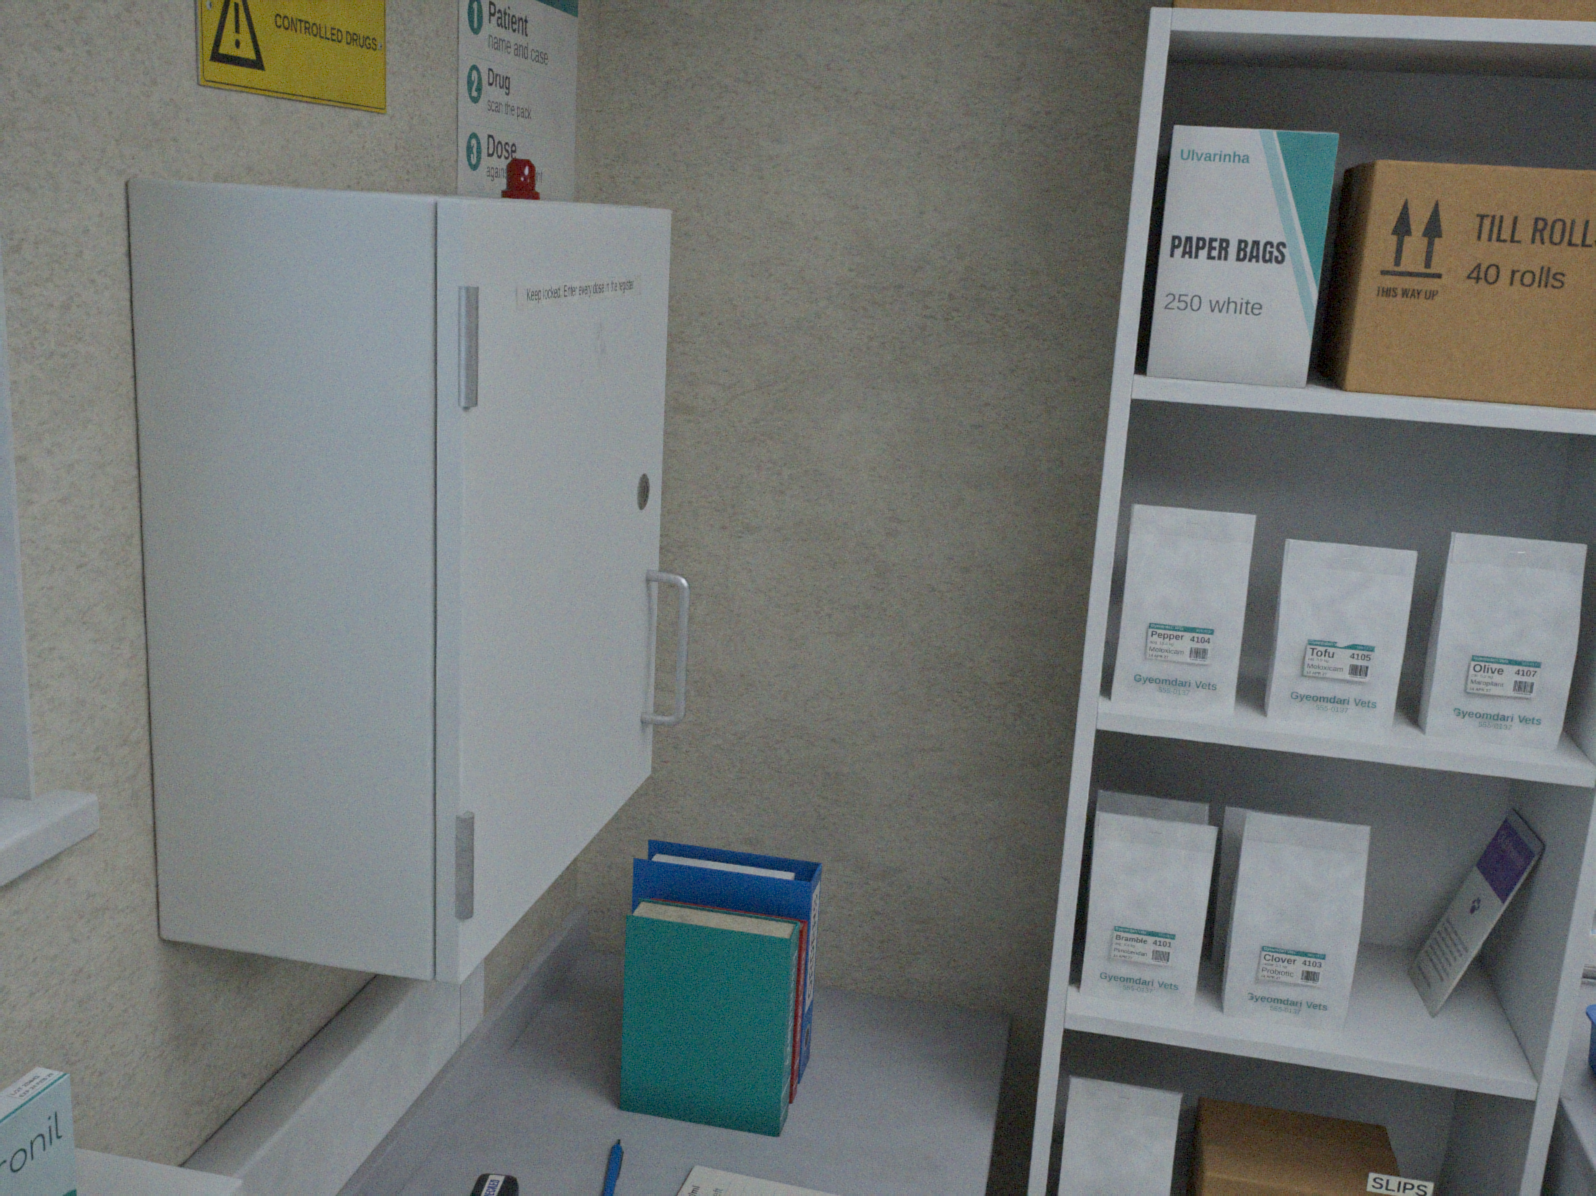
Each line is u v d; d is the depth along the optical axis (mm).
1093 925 1567
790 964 1545
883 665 1800
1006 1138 1901
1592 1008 1564
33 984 936
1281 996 1542
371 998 1356
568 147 1651
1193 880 1545
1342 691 1459
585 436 1147
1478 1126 1659
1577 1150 1446
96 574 954
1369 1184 1447
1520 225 1336
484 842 1034
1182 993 1562
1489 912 1566
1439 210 1346
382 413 940
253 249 933
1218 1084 1820
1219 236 1386
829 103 1673
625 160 1732
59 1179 795
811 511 1777
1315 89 1565
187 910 1048
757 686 1838
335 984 1326
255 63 1060
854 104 1668
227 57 1027
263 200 925
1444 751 1419
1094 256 1652
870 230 1694
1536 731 1438
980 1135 1612
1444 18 1284
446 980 1020
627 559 1279
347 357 936
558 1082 1663
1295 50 1419
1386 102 1554
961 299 1691
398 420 939
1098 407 1686
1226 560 1469
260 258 934
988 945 1850
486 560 987
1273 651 1490
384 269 919
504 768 1056
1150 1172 1616
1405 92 1549
